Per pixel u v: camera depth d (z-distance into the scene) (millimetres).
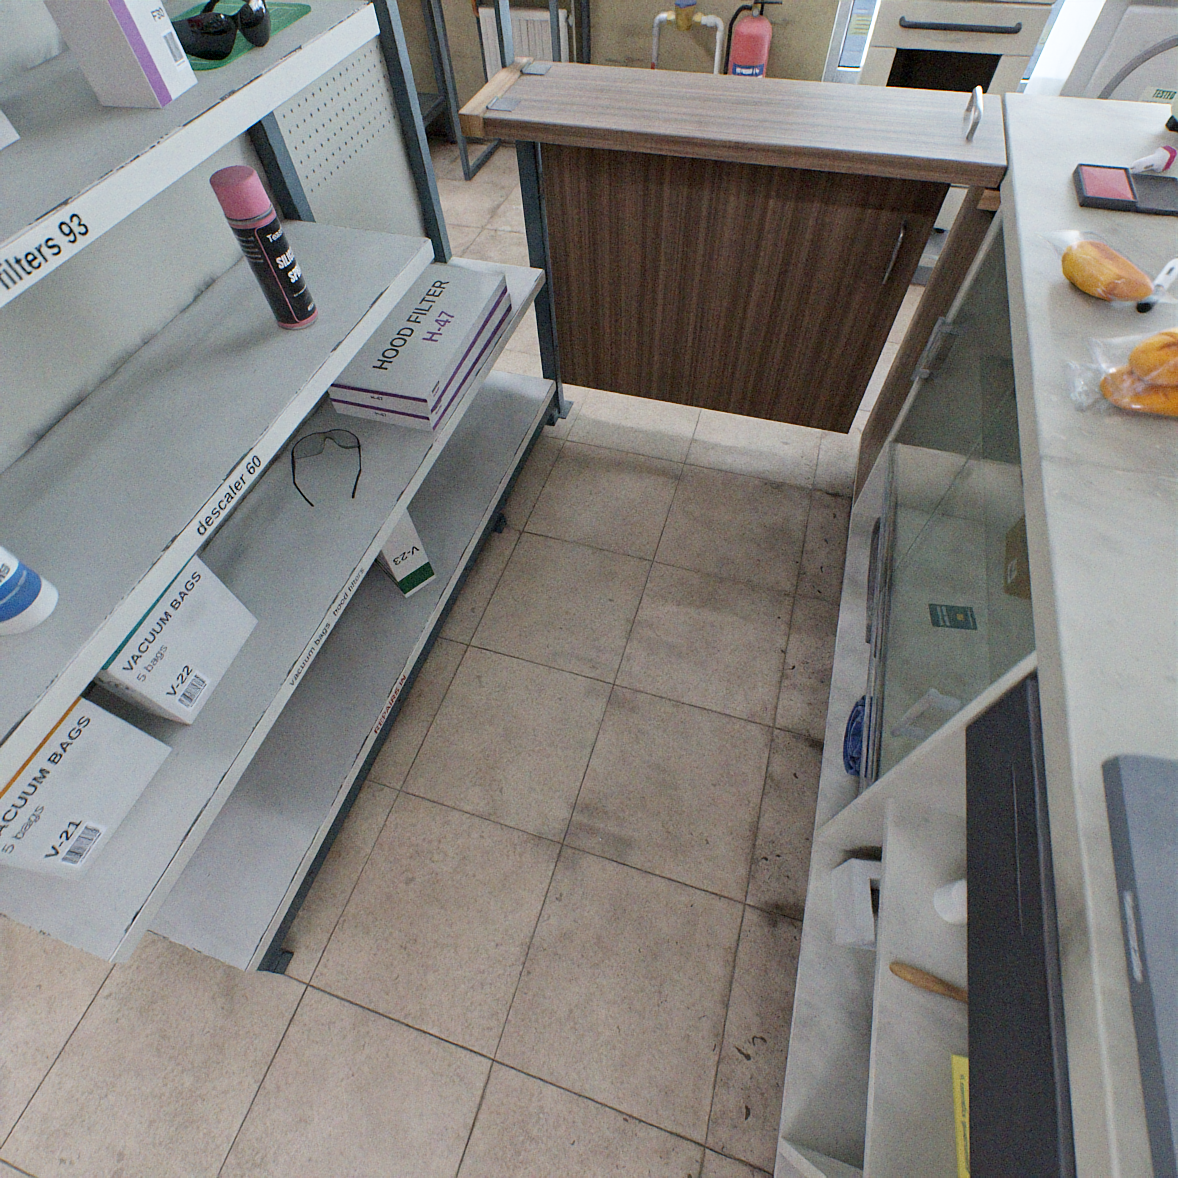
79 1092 1160
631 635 1650
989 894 549
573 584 1745
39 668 669
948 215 2366
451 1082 1149
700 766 1453
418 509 1704
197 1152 1107
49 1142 1122
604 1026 1187
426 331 1394
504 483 1769
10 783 745
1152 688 519
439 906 1310
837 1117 1021
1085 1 2000
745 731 1495
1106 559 590
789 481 1927
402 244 1120
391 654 1461
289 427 901
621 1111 1121
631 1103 1124
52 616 705
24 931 1312
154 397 910
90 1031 1211
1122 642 542
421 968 1250
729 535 1820
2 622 670
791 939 1255
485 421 1888
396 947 1272
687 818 1390
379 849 1377
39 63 772
